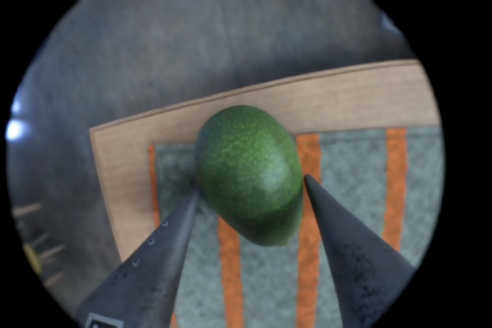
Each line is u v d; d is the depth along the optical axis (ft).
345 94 0.491
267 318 0.580
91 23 3.729
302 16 3.077
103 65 3.771
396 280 0.181
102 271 4.345
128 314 0.212
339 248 0.240
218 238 0.576
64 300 4.841
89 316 0.210
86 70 3.852
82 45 3.814
